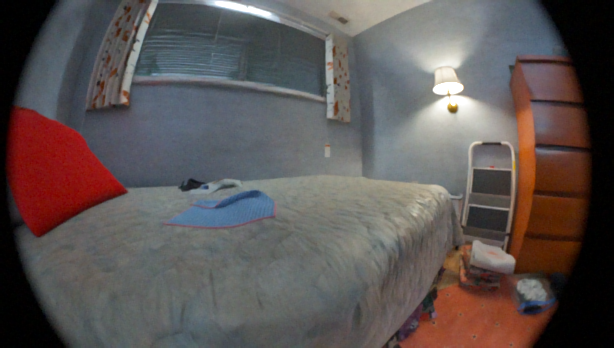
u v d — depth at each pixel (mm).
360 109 1870
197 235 282
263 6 1139
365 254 219
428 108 1203
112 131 650
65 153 201
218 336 104
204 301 129
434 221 430
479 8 453
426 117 1232
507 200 626
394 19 1260
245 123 1168
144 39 646
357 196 616
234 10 974
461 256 674
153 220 321
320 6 1300
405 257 294
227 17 965
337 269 184
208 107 1016
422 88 1218
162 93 829
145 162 804
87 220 205
